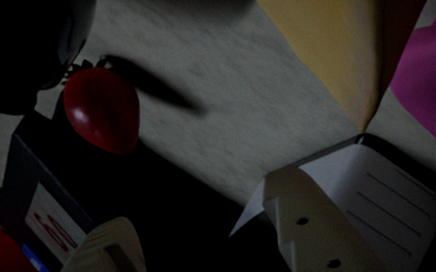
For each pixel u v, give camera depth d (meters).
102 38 0.317
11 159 0.418
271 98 0.288
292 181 0.148
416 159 0.272
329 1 0.107
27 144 0.381
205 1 0.257
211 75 0.296
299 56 0.137
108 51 0.324
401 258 0.268
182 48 0.290
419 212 0.272
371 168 0.270
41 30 0.217
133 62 0.320
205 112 0.325
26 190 0.441
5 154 0.537
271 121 0.303
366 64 0.111
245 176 0.360
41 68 0.229
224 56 0.280
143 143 0.390
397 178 0.272
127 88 0.322
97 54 0.331
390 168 0.271
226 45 0.273
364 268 0.128
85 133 0.320
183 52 0.292
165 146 0.378
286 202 0.144
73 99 0.317
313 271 0.132
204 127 0.338
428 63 0.165
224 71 0.289
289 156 0.320
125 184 0.385
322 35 0.119
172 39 0.288
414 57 0.166
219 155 0.355
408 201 0.272
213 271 0.317
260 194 0.334
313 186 0.146
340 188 0.268
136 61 0.318
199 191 0.406
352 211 0.267
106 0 0.289
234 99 0.303
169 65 0.307
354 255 0.131
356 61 0.113
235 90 0.297
